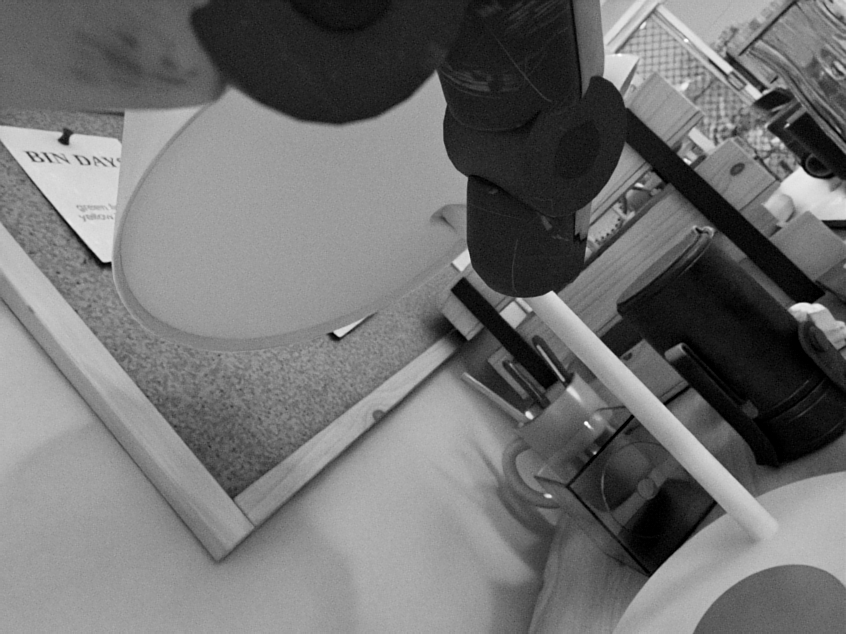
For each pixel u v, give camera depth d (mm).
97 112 512
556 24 83
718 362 326
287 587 325
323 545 361
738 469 365
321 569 348
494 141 99
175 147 165
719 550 285
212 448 343
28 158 411
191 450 333
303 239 240
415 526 429
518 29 82
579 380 483
